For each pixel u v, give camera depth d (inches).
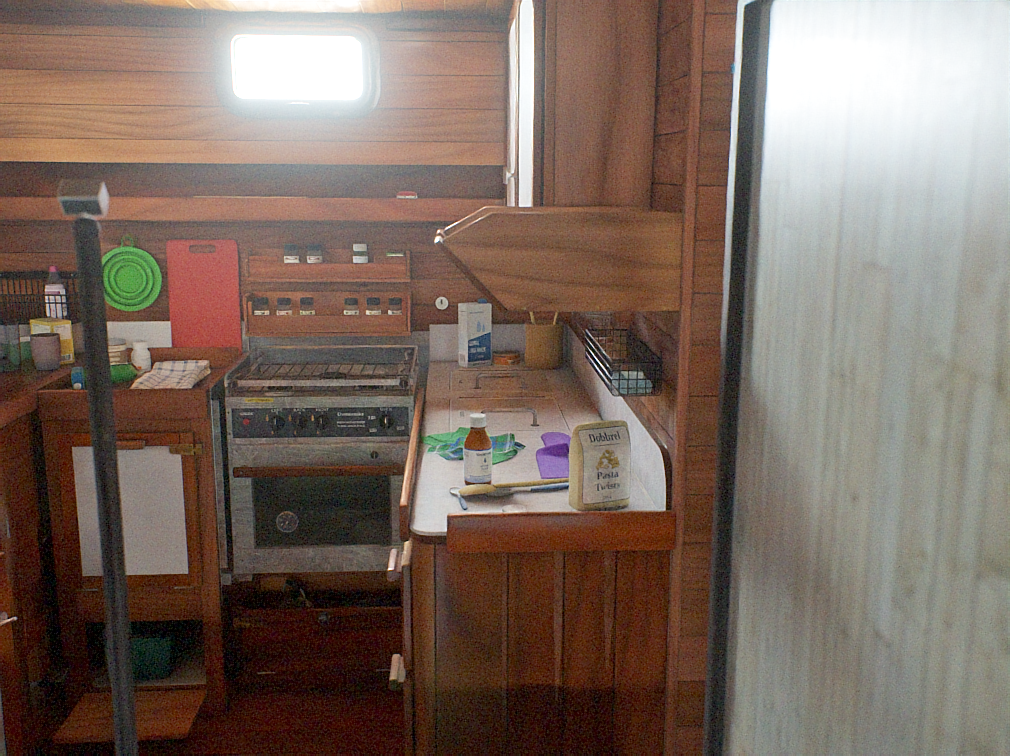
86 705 109.67
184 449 106.60
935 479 26.15
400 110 117.28
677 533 69.59
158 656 114.63
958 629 24.98
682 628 71.31
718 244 65.87
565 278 65.98
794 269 37.72
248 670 117.69
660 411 74.25
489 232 65.12
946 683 25.65
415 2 107.65
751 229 43.69
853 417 31.81
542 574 70.05
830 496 33.92
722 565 47.53
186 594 111.50
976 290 24.00
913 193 27.45
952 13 25.30
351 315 123.52
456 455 86.14
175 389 106.27
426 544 69.19
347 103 115.99
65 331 119.04
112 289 124.35
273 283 127.05
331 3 108.19
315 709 115.87
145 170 123.34
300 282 127.19
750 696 44.15
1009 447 22.54
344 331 123.87
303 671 118.94
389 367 125.39
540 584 70.20
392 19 114.53
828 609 34.19
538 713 72.20
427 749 72.38
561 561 69.91
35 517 107.51
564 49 74.14
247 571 112.67
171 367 119.61
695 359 67.37
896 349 28.54
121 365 113.89
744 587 45.01
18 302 121.61
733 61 63.55
